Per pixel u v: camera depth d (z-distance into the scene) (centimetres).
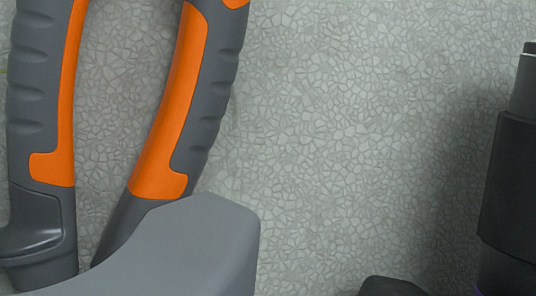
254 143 34.7
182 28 31.4
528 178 29.2
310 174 35.5
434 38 36.0
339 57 35.1
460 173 37.1
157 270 21.9
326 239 36.0
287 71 34.6
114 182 33.5
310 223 35.8
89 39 32.6
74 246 31.4
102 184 33.4
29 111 30.0
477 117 37.0
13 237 31.0
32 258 30.8
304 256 35.9
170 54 33.4
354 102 35.5
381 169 36.2
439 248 37.4
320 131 35.3
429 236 37.2
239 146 34.6
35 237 30.8
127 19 32.8
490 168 31.6
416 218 36.9
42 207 30.8
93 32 32.6
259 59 34.3
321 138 35.4
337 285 36.4
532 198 29.1
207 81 31.2
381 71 35.6
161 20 33.1
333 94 35.2
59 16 29.4
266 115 34.7
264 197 35.1
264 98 34.5
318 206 35.7
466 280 37.9
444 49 36.2
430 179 36.8
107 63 32.8
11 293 33.1
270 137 34.8
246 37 34.0
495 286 30.5
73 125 32.8
